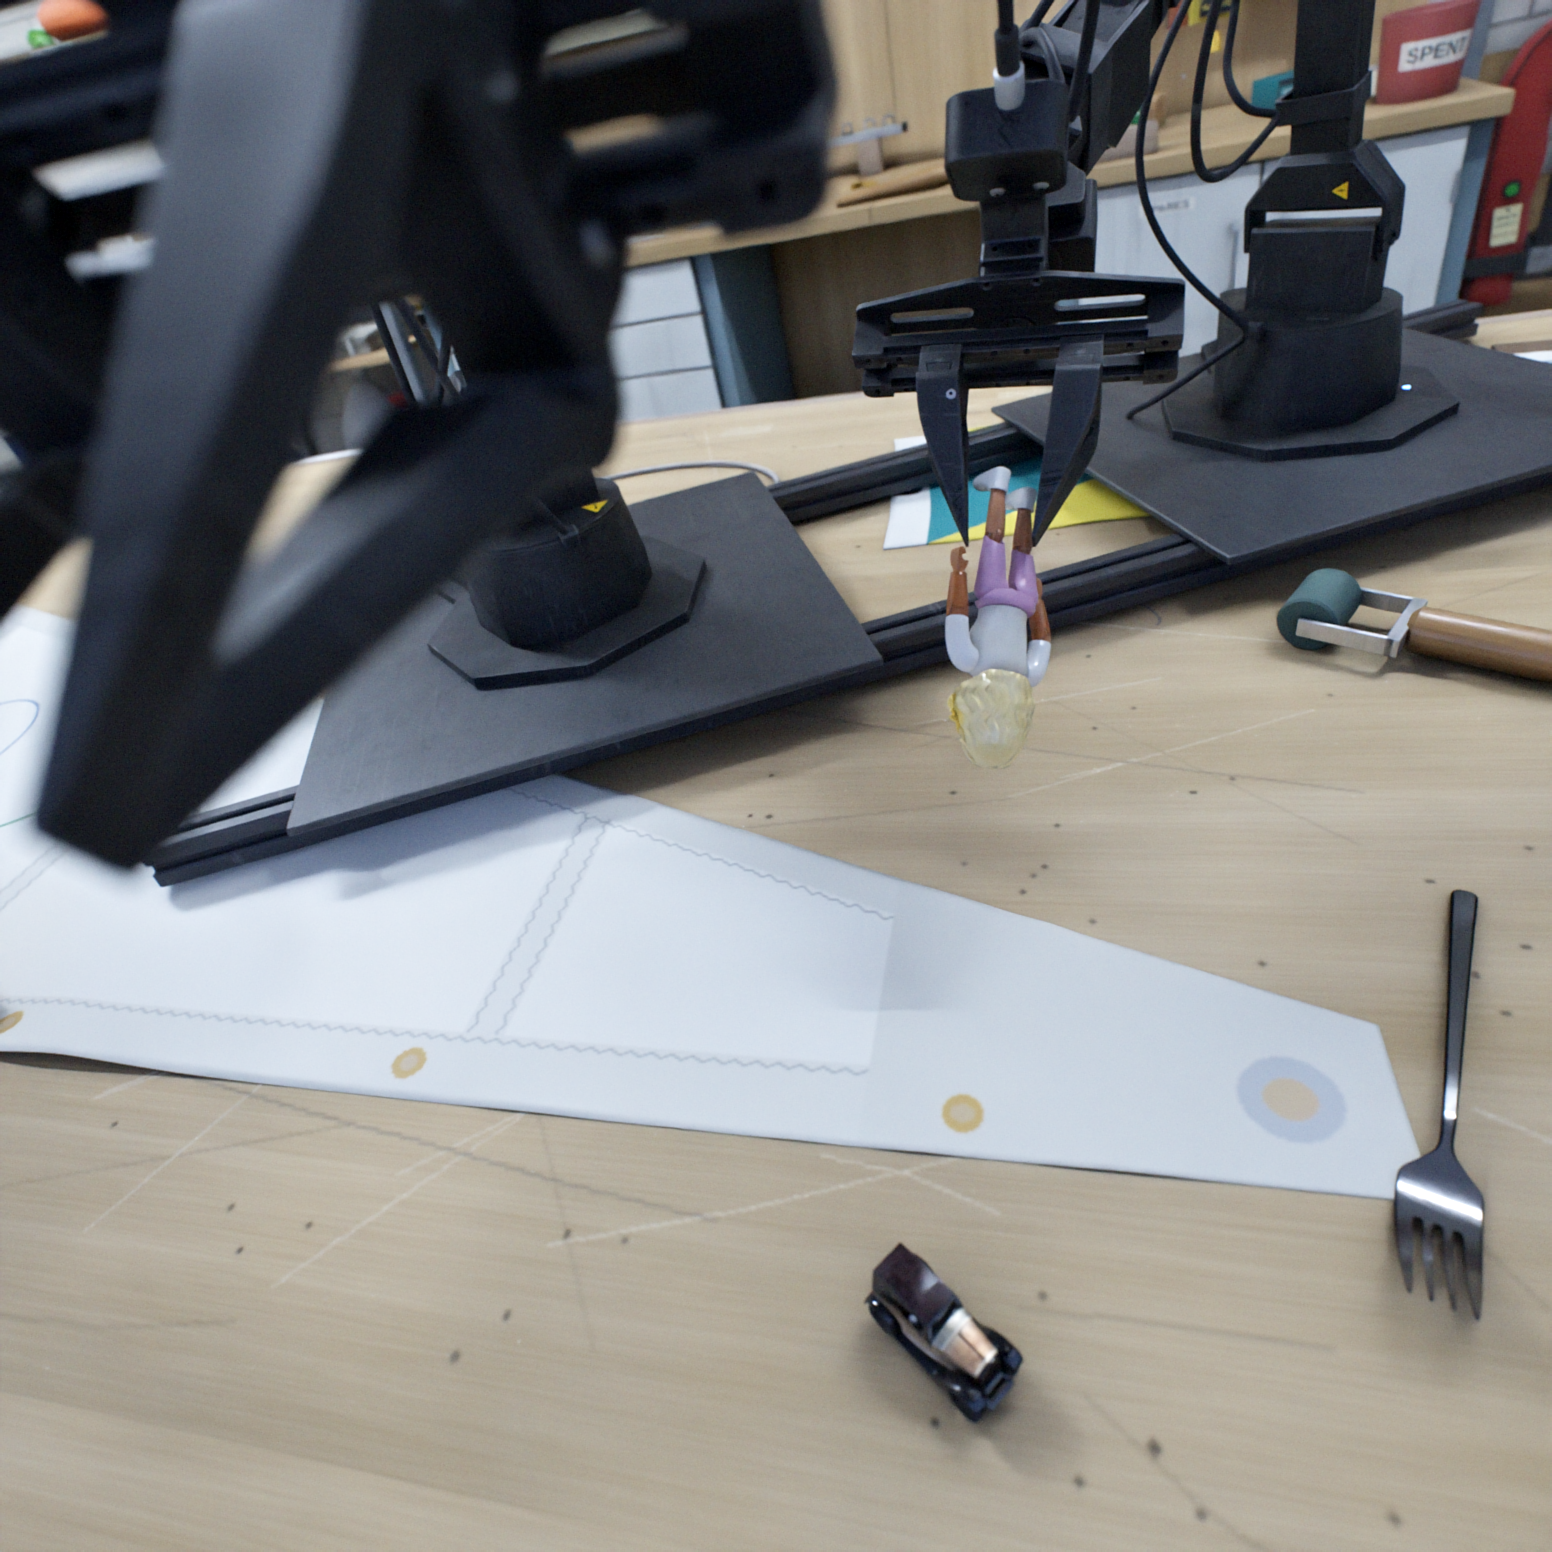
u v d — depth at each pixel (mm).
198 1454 351
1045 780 560
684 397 2309
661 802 611
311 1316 384
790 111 116
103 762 78
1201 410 825
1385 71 1767
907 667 666
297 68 80
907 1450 312
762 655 651
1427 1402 297
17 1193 460
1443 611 568
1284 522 664
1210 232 1880
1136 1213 357
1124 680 623
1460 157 1734
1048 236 461
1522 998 397
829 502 903
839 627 661
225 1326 388
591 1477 322
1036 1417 312
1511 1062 376
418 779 608
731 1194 393
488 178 99
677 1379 341
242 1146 457
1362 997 411
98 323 137
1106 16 495
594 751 645
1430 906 441
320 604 92
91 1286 413
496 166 99
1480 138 1727
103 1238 431
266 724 89
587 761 648
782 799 591
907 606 751
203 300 79
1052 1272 346
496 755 613
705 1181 400
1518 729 521
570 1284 375
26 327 127
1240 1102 383
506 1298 376
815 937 496
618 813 609
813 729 643
